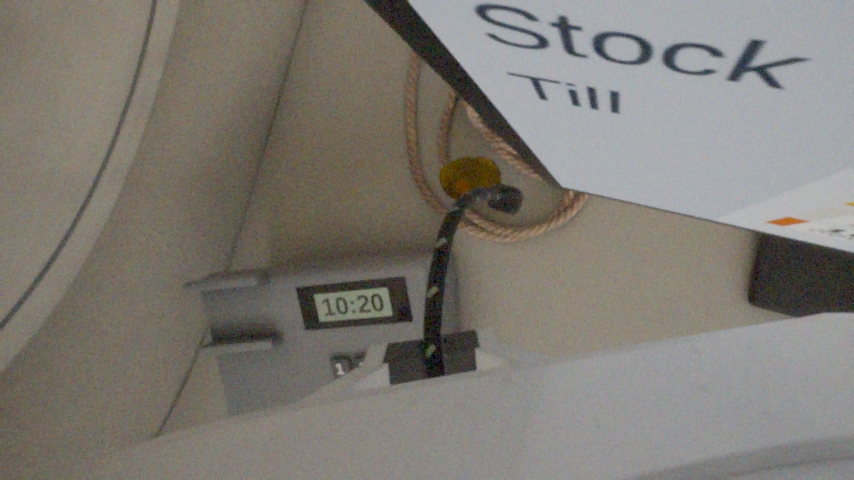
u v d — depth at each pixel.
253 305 0.359
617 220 0.381
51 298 0.300
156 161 0.368
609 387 0.076
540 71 0.085
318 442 0.066
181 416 0.436
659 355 0.086
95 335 0.372
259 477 0.061
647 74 0.075
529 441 0.063
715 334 0.095
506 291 0.392
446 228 0.138
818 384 0.073
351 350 0.353
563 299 0.382
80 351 0.370
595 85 0.085
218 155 0.412
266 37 0.431
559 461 0.058
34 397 0.364
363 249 0.421
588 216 0.386
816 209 0.147
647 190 0.194
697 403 0.069
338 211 0.430
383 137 0.430
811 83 0.064
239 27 0.405
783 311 0.339
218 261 0.439
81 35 0.282
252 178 0.453
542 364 0.086
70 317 0.357
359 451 0.063
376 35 0.443
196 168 0.397
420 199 0.416
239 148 0.431
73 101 0.283
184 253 0.406
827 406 0.067
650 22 0.058
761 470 0.058
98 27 0.286
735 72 0.066
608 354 0.088
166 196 0.380
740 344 0.088
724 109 0.081
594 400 0.072
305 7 0.462
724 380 0.075
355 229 0.425
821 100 0.069
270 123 0.458
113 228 0.357
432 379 0.085
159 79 0.310
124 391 0.404
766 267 0.343
